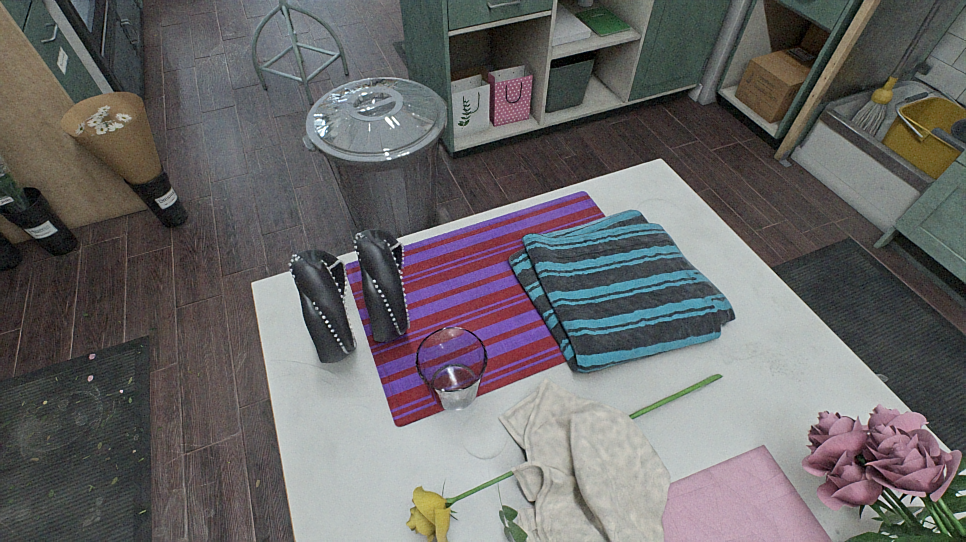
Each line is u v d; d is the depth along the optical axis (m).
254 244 1.977
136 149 1.713
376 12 3.173
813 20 1.941
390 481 0.585
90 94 1.896
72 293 1.833
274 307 0.737
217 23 3.092
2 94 1.608
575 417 0.566
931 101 2.023
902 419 0.499
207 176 2.224
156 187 1.867
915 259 1.882
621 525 0.481
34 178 1.833
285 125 2.452
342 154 1.554
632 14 2.139
